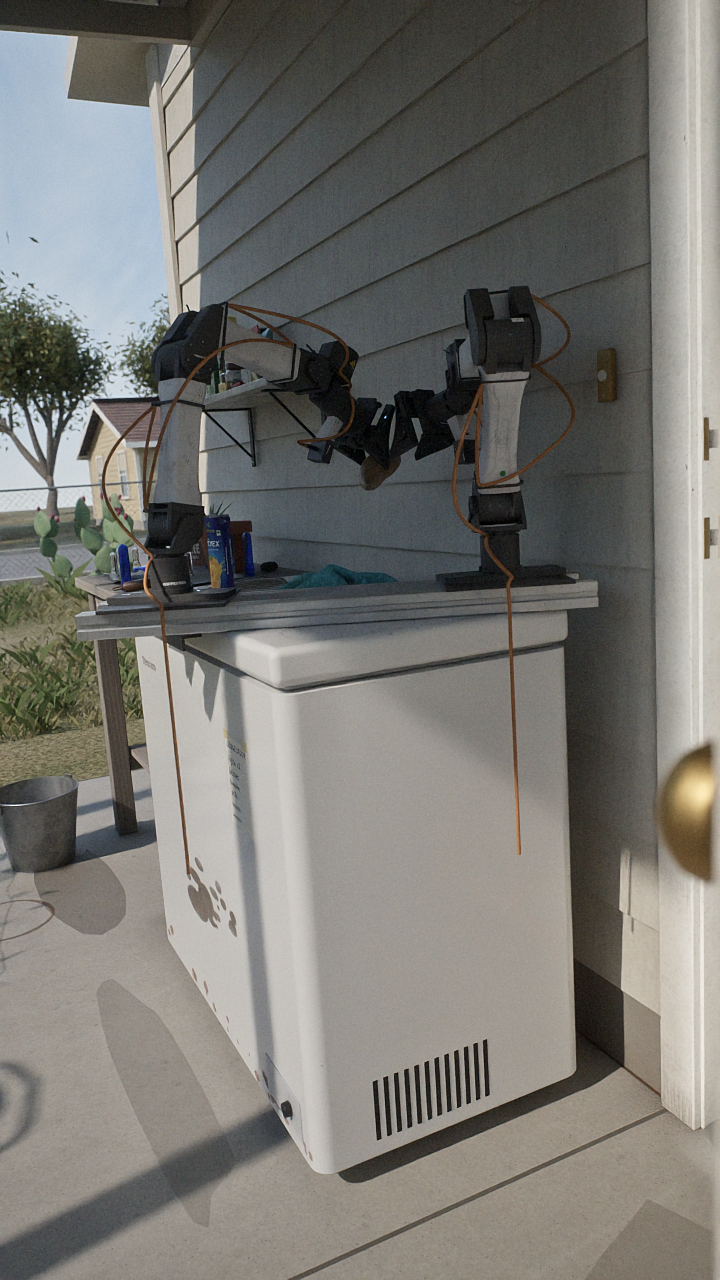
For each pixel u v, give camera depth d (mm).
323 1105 1388
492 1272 1269
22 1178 1504
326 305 2372
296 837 1317
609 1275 1252
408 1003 1429
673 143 1277
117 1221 1402
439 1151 1501
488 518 1484
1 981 2123
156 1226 1388
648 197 1360
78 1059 1811
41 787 2902
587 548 1579
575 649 1657
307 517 2651
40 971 2156
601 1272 1258
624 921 1635
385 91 1968
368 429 1759
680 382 1323
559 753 1497
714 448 1336
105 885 2604
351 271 2211
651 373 1406
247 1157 1517
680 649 1392
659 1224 1330
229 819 1568
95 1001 2013
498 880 1475
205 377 1475
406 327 2016
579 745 1681
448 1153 1496
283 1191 1439
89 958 2201
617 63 1384
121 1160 1529
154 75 3292
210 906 1762
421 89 1839
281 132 2453
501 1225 1347
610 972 1677
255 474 2981
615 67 1388
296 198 2445
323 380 1659
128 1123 1618
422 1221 1365
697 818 305
